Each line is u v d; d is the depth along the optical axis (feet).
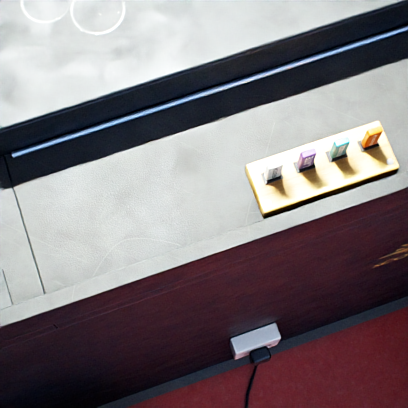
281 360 6.054
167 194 3.205
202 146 3.262
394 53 3.383
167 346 4.464
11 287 3.098
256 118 3.297
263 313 4.548
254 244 2.974
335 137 3.200
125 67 3.096
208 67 3.139
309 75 3.352
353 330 6.120
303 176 3.154
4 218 3.173
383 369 6.042
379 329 6.124
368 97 3.327
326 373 6.030
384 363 6.054
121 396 5.846
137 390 5.843
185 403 5.962
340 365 6.047
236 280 3.460
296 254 3.389
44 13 3.157
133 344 4.040
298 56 3.323
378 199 2.988
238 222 3.176
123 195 3.203
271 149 3.261
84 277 3.111
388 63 3.370
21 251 3.137
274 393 5.987
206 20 3.154
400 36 3.405
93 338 3.558
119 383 5.177
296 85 3.339
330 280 4.292
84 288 2.867
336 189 3.147
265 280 3.680
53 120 3.104
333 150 3.093
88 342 3.602
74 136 3.239
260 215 3.185
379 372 6.035
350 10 3.171
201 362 5.617
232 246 2.913
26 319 2.844
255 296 3.969
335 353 6.071
